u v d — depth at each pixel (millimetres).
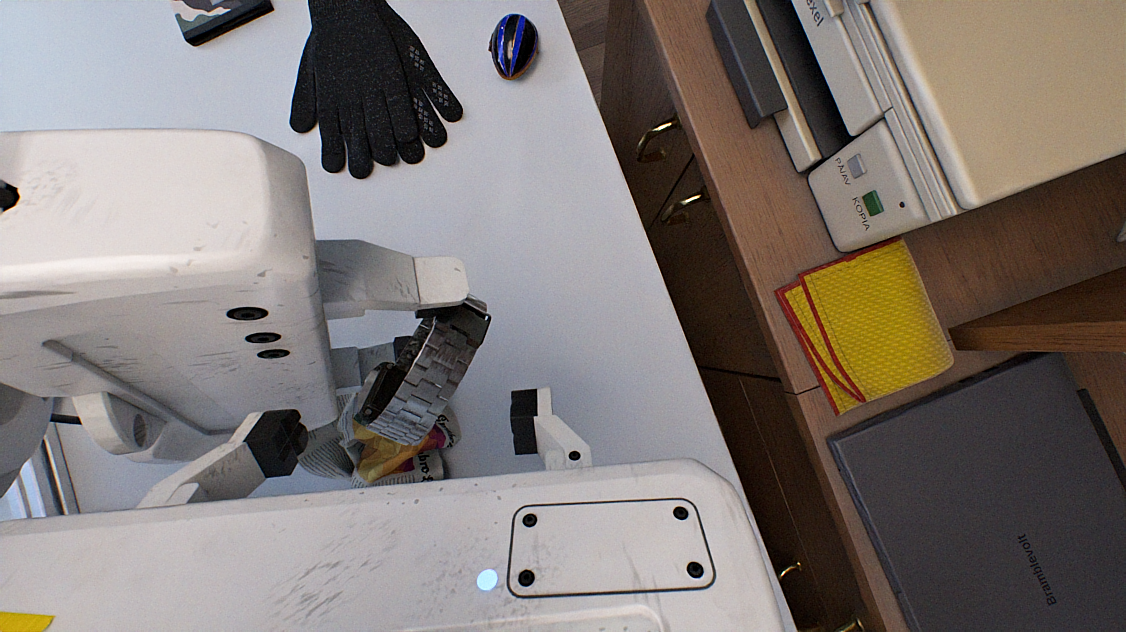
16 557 109
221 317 110
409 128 474
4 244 82
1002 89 287
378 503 118
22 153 88
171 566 106
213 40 501
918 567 400
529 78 493
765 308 441
